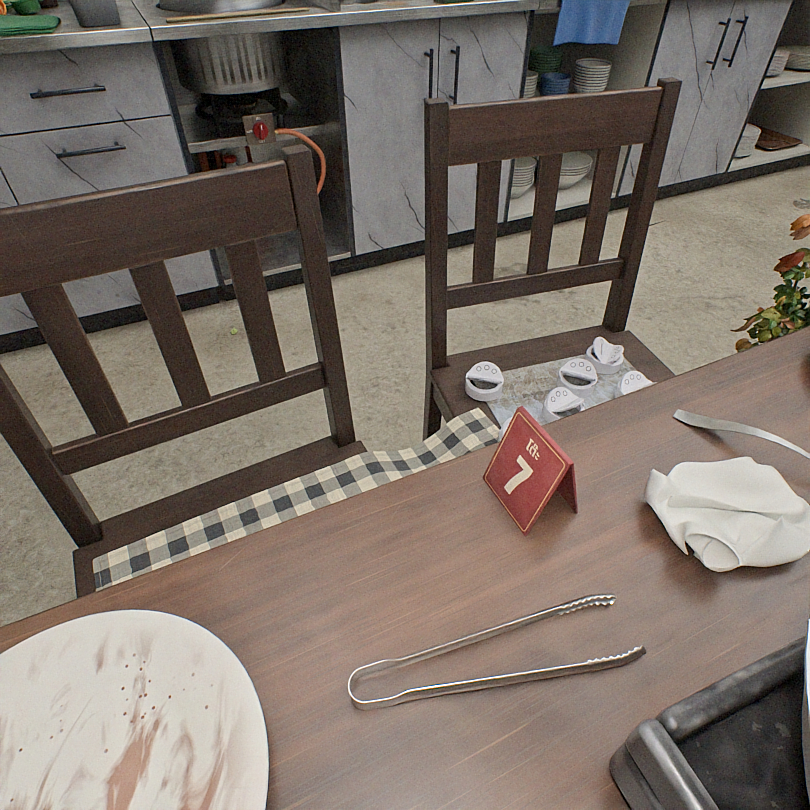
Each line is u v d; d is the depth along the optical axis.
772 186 2.744
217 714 0.299
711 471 0.424
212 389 1.630
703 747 0.248
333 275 2.104
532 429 0.382
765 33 2.197
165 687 0.314
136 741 0.296
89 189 1.519
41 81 1.332
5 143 1.377
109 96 1.408
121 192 0.549
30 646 0.320
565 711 0.312
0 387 0.585
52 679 0.314
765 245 2.289
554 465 0.366
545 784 0.286
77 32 1.273
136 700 0.311
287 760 0.294
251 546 0.390
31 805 0.275
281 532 0.398
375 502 0.418
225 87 1.612
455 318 1.900
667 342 1.799
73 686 0.315
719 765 0.243
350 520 0.406
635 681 0.323
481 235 0.892
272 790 0.284
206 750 0.290
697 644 0.339
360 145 1.771
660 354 1.753
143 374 1.681
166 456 1.438
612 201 2.497
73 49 1.321
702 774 0.241
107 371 1.691
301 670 0.328
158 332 0.646
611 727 0.306
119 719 0.304
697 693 0.248
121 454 0.704
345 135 1.730
